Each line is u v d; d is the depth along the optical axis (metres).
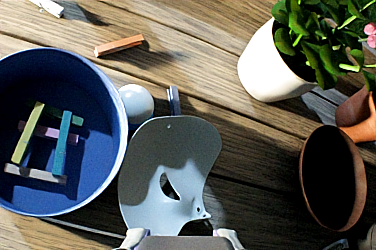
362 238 0.451
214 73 0.454
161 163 0.354
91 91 0.347
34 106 0.314
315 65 0.342
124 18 0.417
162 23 0.445
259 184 0.432
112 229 0.333
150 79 0.408
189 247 0.061
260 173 0.438
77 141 0.337
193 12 0.474
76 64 0.306
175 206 0.336
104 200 0.339
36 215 0.238
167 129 0.347
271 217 0.425
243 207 0.410
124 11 0.420
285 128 0.483
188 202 0.362
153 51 0.421
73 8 0.388
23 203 0.294
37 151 0.315
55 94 0.341
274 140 0.467
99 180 0.336
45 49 0.281
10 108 0.314
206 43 0.465
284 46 0.362
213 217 0.388
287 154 0.470
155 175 0.348
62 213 0.247
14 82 0.312
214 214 0.390
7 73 0.284
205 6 0.489
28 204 0.296
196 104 0.425
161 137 0.344
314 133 0.452
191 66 0.440
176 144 0.372
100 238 0.324
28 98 0.313
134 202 0.313
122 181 0.302
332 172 0.501
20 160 0.281
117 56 0.396
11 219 0.289
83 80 0.333
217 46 0.476
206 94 0.437
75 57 0.296
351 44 0.349
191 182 0.385
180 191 0.360
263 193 0.430
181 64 0.434
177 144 0.373
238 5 0.509
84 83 0.339
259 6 0.500
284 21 0.362
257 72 0.415
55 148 0.309
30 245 0.290
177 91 0.402
